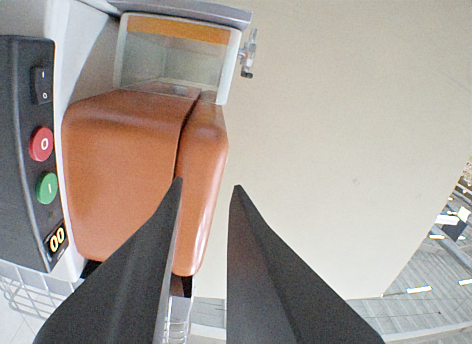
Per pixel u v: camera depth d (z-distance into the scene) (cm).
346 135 81.5
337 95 74.9
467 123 82.1
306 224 98.1
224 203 90.4
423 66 70.6
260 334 5.5
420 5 60.2
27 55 12.3
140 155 22.6
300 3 61.1
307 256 107.2
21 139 14.0
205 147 23.0
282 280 5.4
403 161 88.3
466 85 74.0
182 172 24.1
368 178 90.5
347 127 80.2
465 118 80.9
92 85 25.5
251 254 6.9
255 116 76.7
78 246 27.4
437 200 100.6
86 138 21.3
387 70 71.3
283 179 87.7
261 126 78.3
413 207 100.6
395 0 59.9
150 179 23.8
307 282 5.4
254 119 77.1
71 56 19.2
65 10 15.7
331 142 82.4
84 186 23.6
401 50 68.0
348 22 63.9
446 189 98.0
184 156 23.4
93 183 23.5
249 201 8.6
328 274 115.3
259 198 90.5
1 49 10.6
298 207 93.8
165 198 7.6
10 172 14.4
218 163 24.1
